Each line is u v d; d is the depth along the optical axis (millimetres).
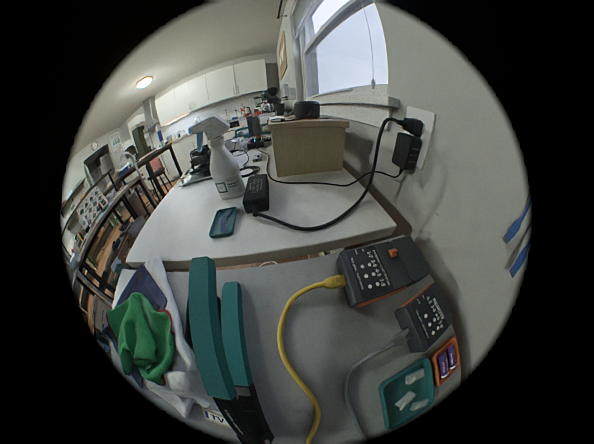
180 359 65
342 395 53
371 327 106
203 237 213
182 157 2285
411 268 122
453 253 134
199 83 1509
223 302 124
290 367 81
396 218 290
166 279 143
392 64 125
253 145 578
